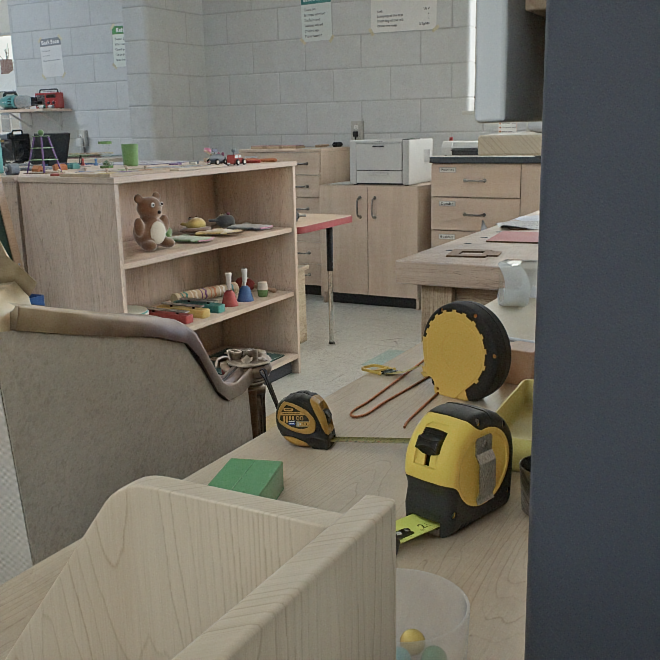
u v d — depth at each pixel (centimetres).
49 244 286.6
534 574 33.0
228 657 21.7
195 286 374.2
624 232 28.8
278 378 371.8
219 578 33.6
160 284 353.6
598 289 29.6
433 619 59.3
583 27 28.0
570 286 30.0
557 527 32.1
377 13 537.3
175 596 34.9
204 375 124.9
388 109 547.5
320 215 420.6
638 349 29.4
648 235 28.4
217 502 32.8
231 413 138.4
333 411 102.5
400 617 59.6
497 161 459.0
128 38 556.6
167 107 573.2
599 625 32.2
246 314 386.3
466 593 62.4
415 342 428.8
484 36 31.5
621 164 28.4
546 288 30.4
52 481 96.5
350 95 557.7
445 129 532.8
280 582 24.9
